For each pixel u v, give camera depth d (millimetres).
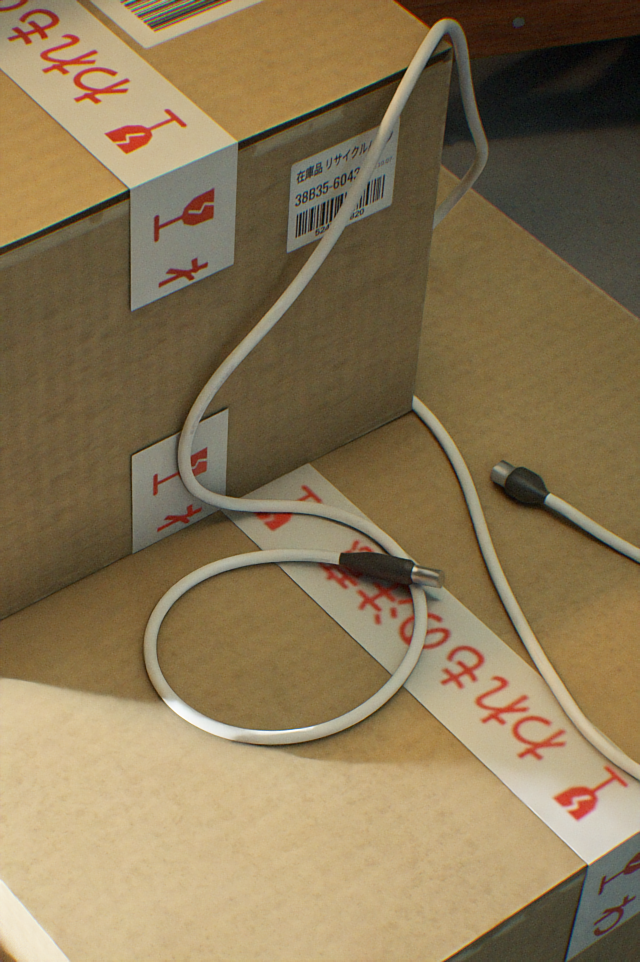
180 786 962
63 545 1011
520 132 2214
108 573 1037
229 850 942
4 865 935
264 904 926
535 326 1147
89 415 966
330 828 950
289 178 946
